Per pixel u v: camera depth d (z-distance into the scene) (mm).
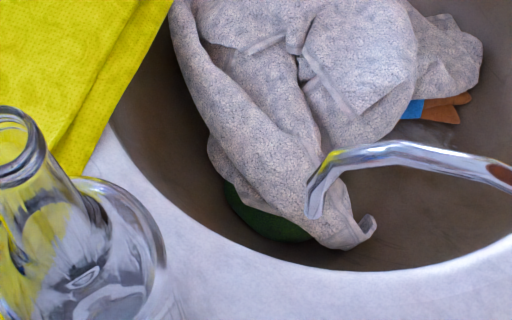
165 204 626
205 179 809
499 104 832
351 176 817
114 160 637
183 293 594
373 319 584
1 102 651
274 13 748
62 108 646
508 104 827
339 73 724
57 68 660
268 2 745
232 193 768
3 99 652
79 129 642
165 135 814
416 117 779
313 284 596
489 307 585
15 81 659
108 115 647
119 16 688
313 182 394
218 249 608
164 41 843
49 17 680
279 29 769
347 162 360
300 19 739
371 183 814
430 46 813
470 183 806
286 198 716
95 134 641
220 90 741
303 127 732
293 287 595
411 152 331
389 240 787
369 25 735
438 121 829
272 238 760
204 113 755
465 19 866
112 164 635
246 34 758
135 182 631
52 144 626
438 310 585
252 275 599
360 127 728
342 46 734
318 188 395
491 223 762
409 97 716
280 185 717
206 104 749
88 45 670
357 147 356
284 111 737
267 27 768
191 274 599
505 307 585
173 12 781
